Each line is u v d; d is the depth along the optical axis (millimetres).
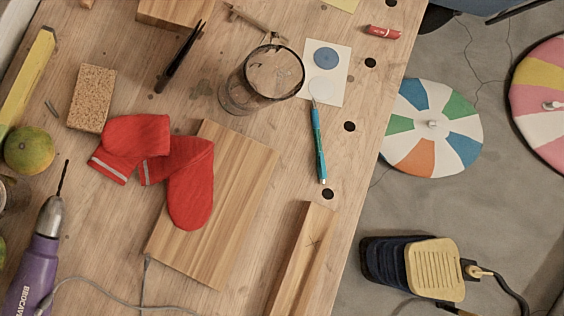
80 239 602
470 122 1361
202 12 628
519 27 1493
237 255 584
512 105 1414
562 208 1364
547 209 1365
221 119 626
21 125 643
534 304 1312
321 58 635
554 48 1435
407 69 1484
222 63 645
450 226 1368
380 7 649
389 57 631
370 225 1381
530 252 1342
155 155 589
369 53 635
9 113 596
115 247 596
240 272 579
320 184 598
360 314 1327
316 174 601
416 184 1400
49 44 628
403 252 1246
